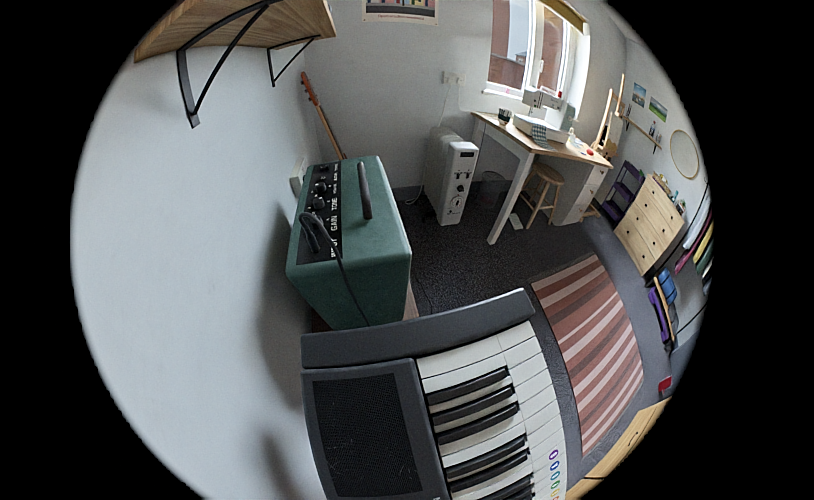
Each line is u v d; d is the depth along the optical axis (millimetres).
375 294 368
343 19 569
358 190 405
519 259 1202
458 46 759
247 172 327
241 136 292
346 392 147
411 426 125
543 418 112
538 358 165
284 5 98
